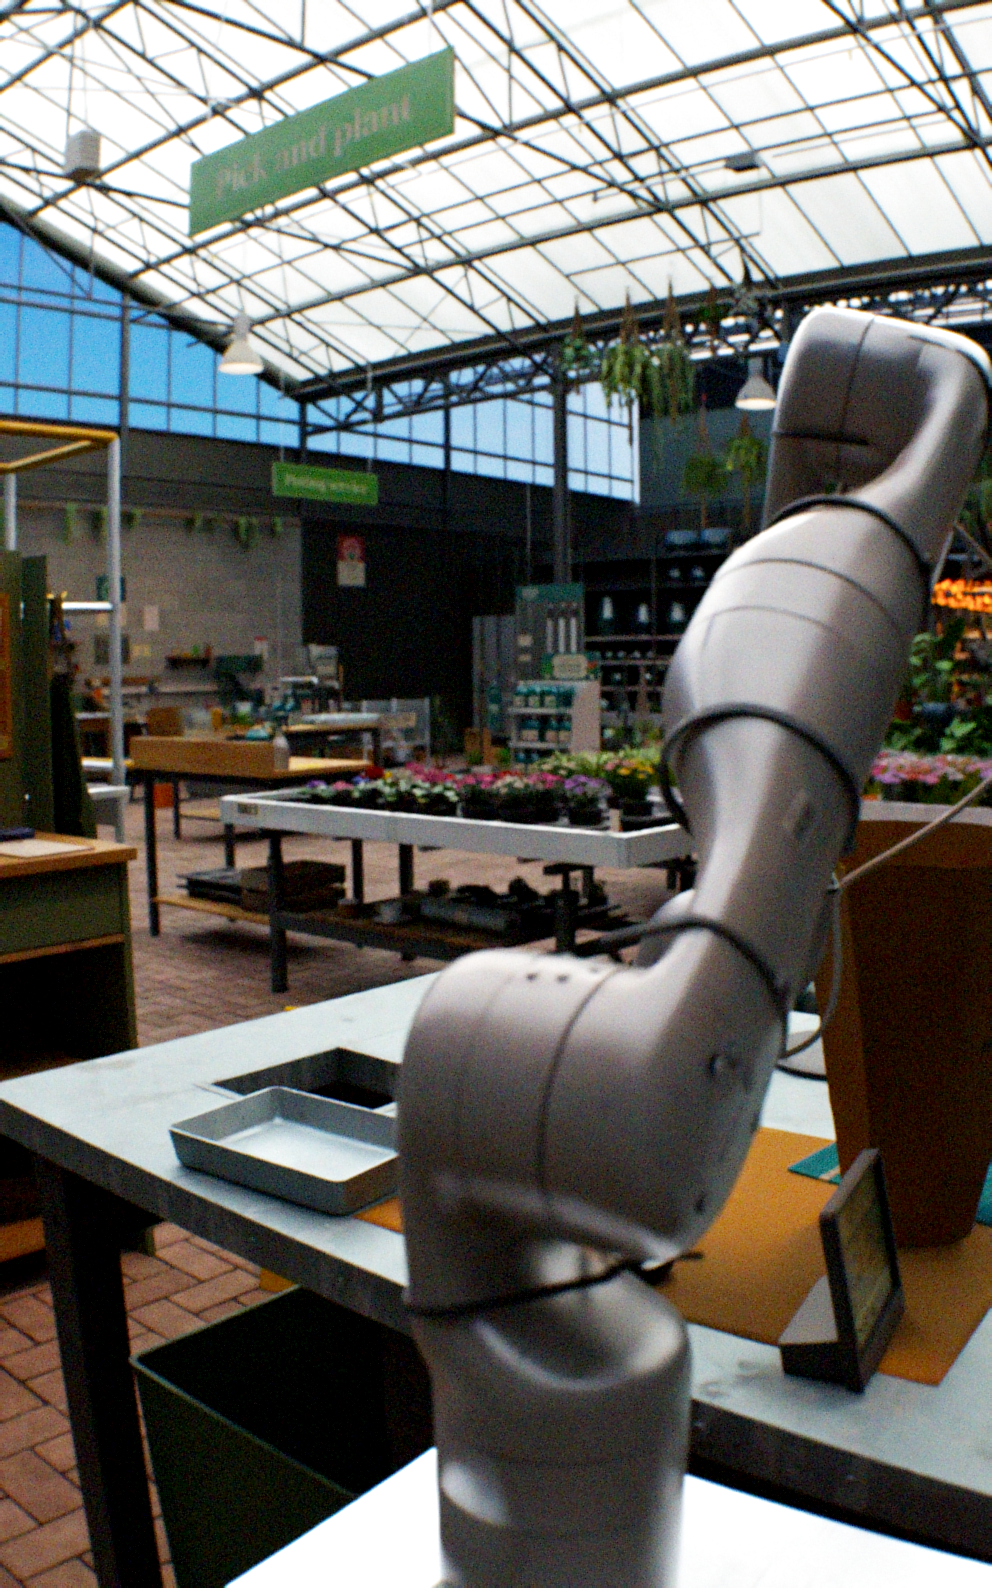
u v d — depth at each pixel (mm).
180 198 12909
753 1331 763
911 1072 831
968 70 8467
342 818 4746
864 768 476
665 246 12138
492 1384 390
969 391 581
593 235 12180
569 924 4229
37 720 2915
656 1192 358
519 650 14889
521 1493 389
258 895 5894
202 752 5870
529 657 14800
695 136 9462
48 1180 1245
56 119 11699
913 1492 600
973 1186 861
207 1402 1338
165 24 9807
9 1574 1645
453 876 8187
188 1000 5115
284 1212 962
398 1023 1505
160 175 12449
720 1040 380
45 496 14050
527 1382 388
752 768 437
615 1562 393
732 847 417
